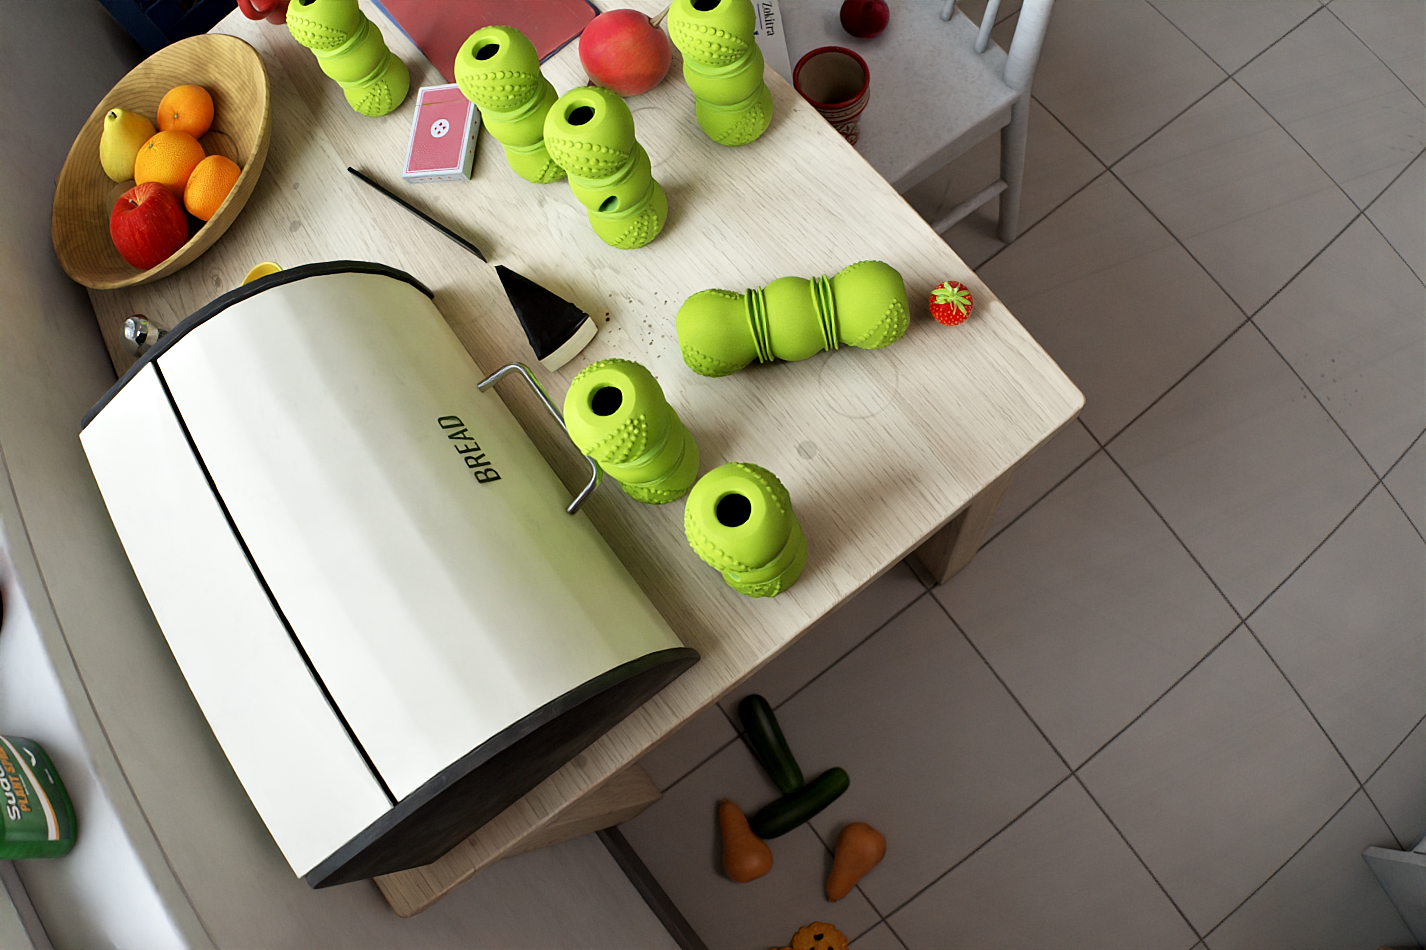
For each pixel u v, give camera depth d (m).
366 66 0.811
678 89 0.850
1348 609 1.348
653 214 0.779
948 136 1.119
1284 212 1.510
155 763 0.589
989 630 1.424
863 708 1.423
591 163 0.673
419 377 0.700
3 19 1.070
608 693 0.618
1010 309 1.534
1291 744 1.316
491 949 0.844
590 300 0.812
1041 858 1.335
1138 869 1.309
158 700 0.644
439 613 0.598
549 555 0.661
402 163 0.874
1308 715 1.322
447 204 0.855
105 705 0.576
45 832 0.478
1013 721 1.388
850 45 1.166
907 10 1.169
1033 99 1.618
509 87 0.699
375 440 0.647
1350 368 1.433
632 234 0.781
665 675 0.690
